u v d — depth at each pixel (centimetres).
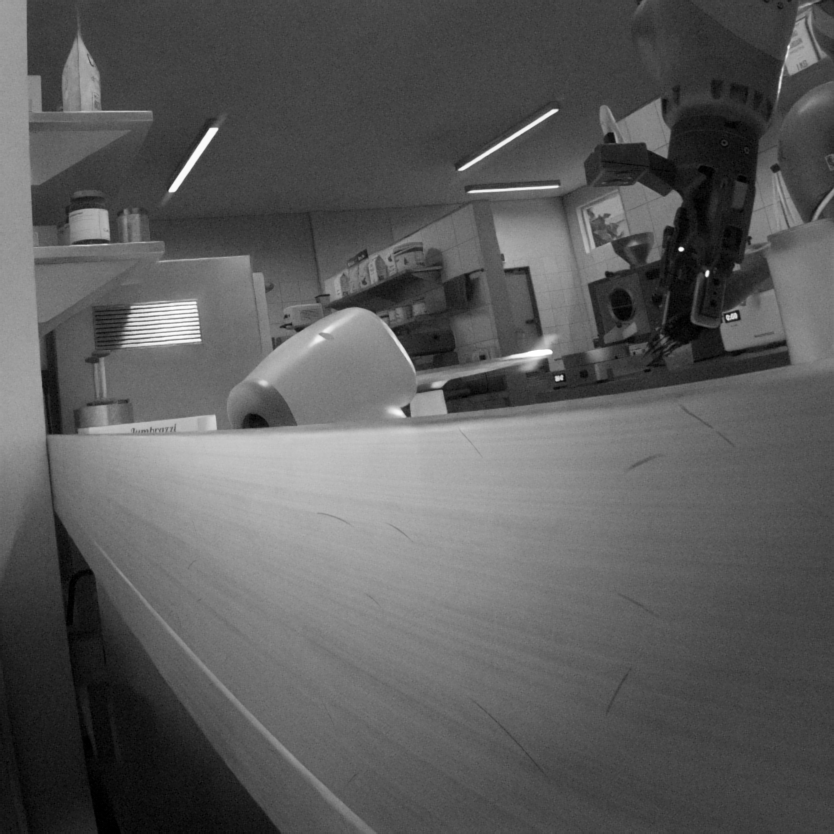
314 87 505.5
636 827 7.6
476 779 11.1
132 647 76.7
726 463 7.3
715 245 53.0
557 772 9.2
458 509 12.2
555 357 848.2
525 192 877.2
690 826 6.8
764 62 59.0
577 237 900.9
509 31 461.0
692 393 8.0
